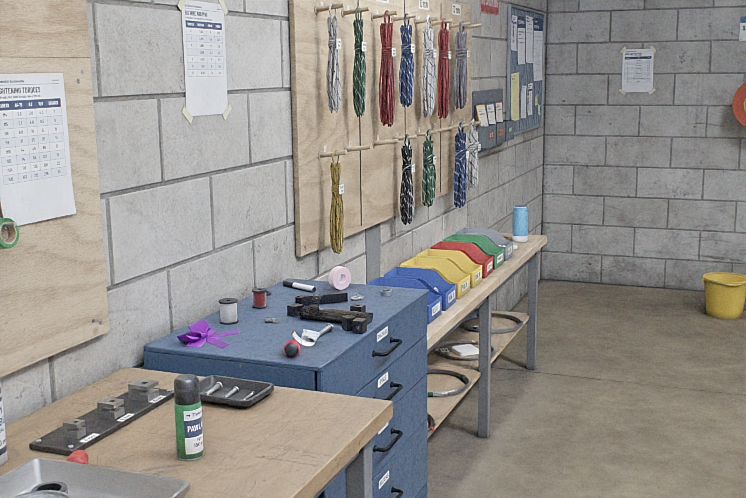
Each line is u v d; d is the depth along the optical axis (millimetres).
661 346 5293
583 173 6720
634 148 6557
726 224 6425
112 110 2123
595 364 4988
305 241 3068
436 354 4214
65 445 1705
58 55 1915
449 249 3878
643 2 6357
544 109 6742
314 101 3067
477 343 4357
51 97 1899
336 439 1749
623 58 6470
